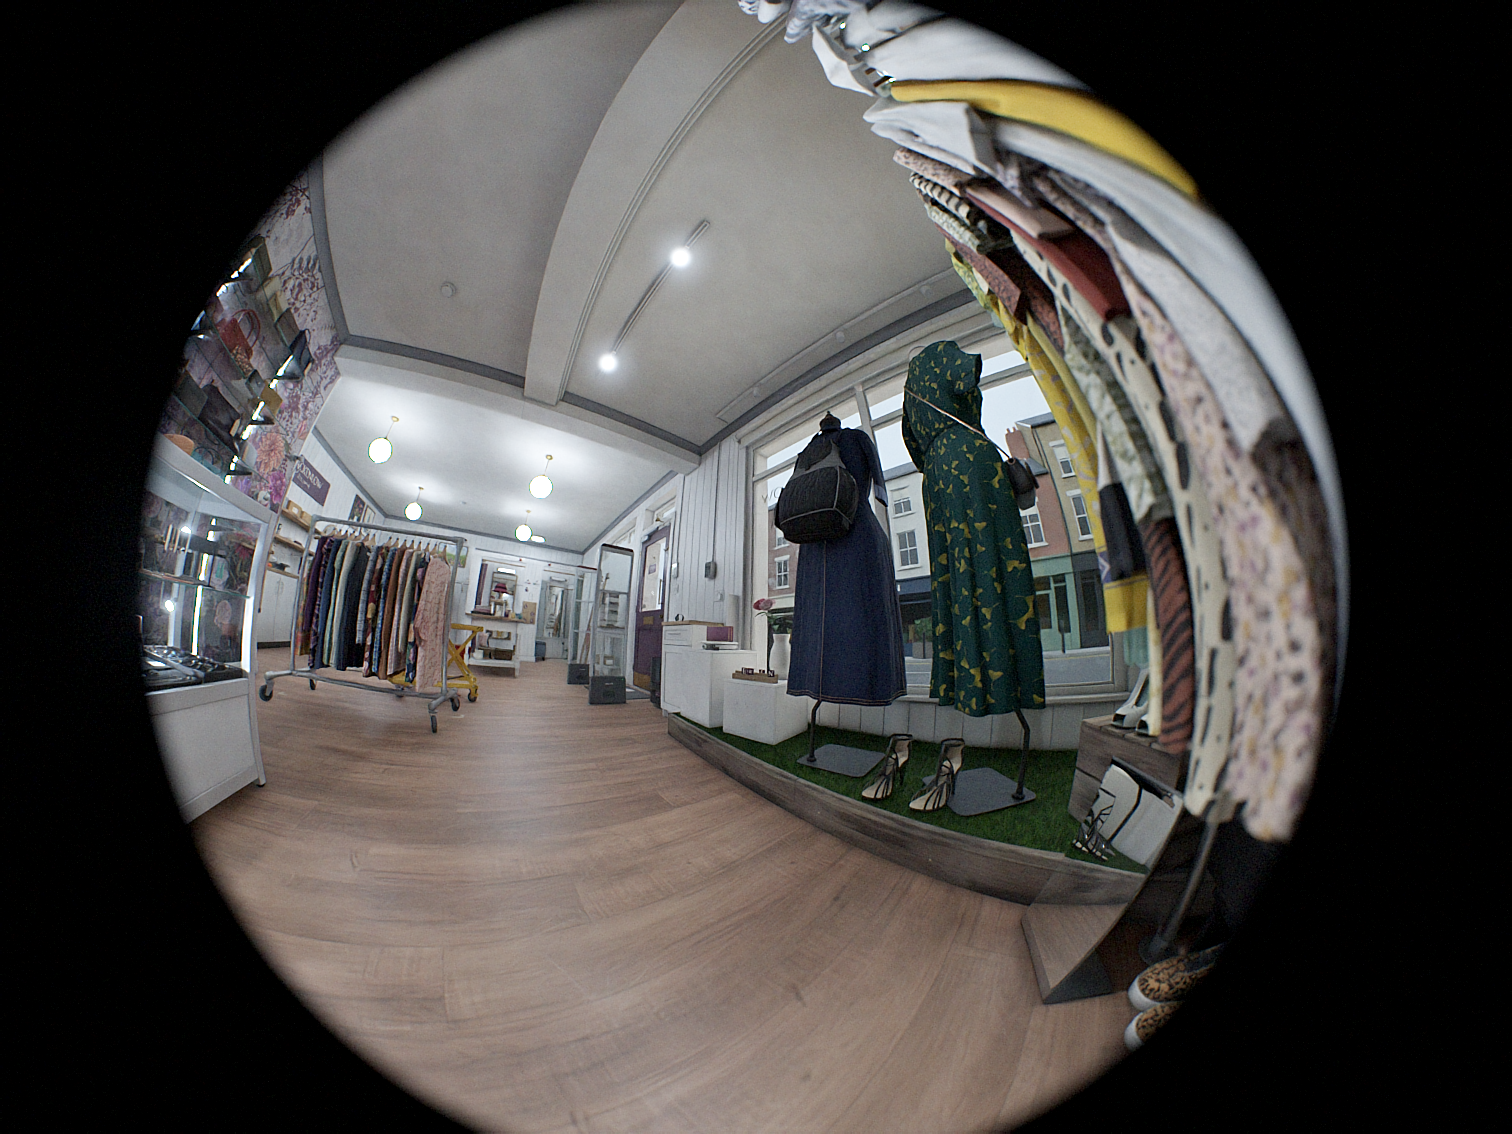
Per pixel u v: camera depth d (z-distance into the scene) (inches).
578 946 11.68
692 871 23.87
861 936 14.15
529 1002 5.46
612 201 27.34
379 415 65.49
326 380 28.55
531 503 173.93
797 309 60.92
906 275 45.26
